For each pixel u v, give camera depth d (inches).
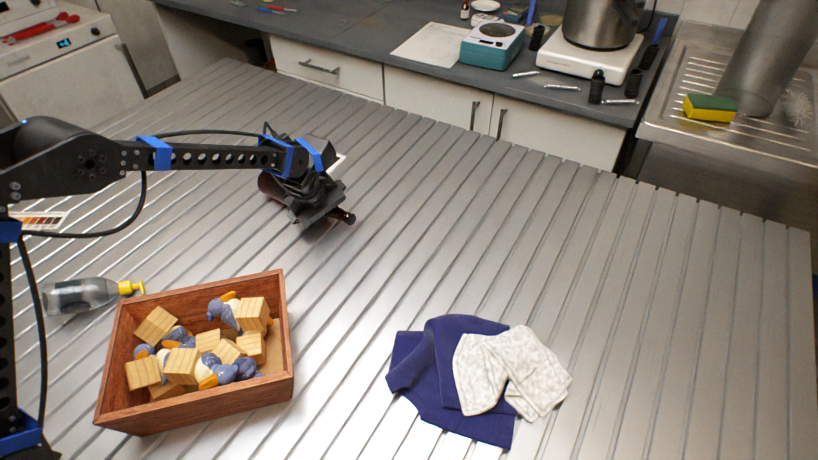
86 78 73.15
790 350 34.26
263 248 41.64
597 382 32.95
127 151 21.88
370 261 40.22
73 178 19.81
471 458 28.90
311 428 30.65
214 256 40.59
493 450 29.24
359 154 51.09
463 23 65.75
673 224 43.49
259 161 31.45
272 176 39.69
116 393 28.47
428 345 32.85
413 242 41.81
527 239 42.10
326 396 31.69
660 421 30.53
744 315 36.37
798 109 47.24
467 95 58.12
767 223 43.61
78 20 70.78
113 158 21.12
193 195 46.25
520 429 30.16
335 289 38.09
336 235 42.40
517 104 55.48
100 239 42.23
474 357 33.15
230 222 43.57
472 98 58.03
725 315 36.37
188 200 45.73
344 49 61.11
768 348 34.33
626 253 40.93
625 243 41.77
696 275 39.19
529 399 31.13
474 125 60.45
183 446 29.36
